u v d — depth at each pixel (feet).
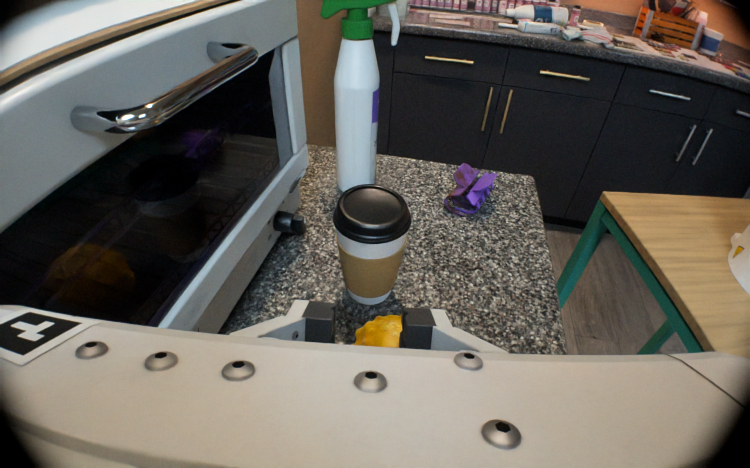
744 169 4.553
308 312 0.378
